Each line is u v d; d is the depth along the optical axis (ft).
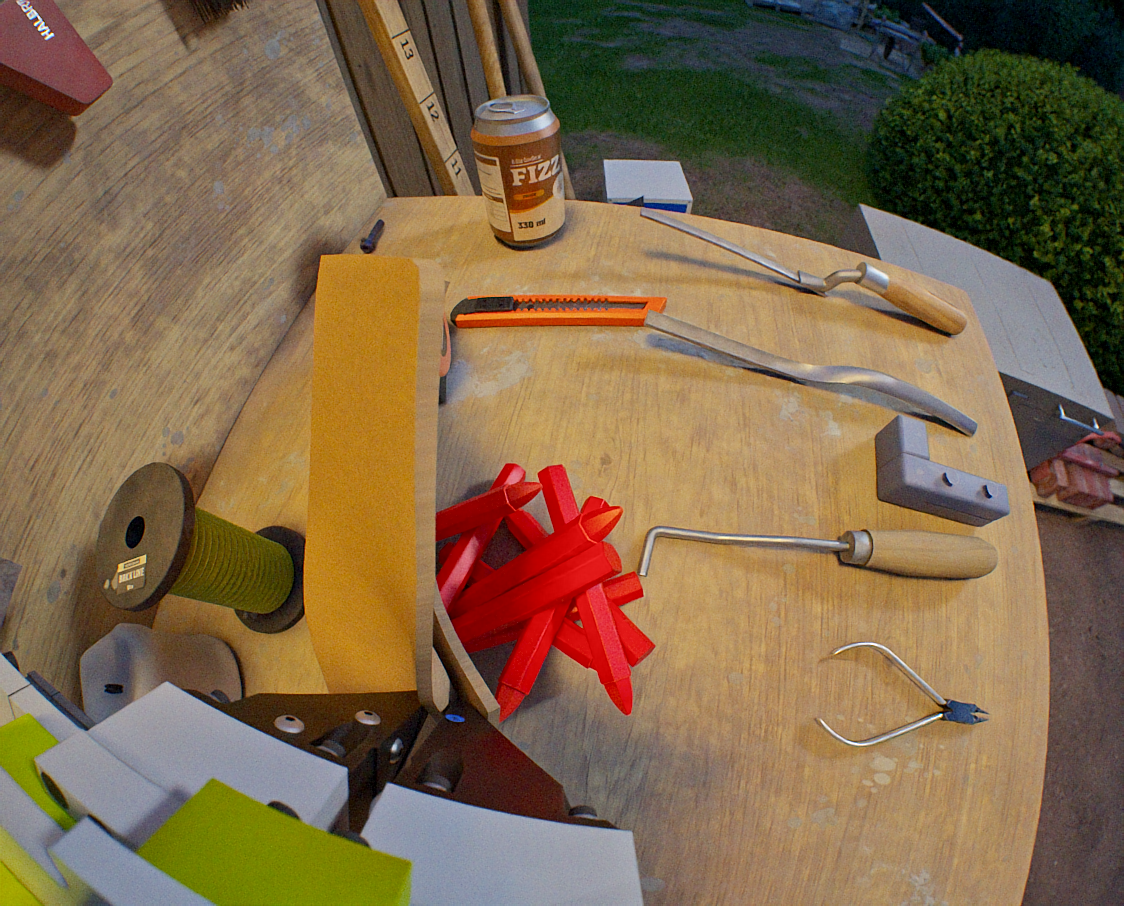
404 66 1.059
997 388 0.865
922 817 0.483
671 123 7.157
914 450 0.691
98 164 0.388
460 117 2.024
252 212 0.782
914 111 4.559
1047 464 3.093
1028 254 3.658
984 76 3.436
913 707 0.578
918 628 0.640
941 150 4.160
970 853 0.425
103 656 0.448
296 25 0.642
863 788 0.528
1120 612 2.755
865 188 6.197
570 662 0.664
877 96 9.229
